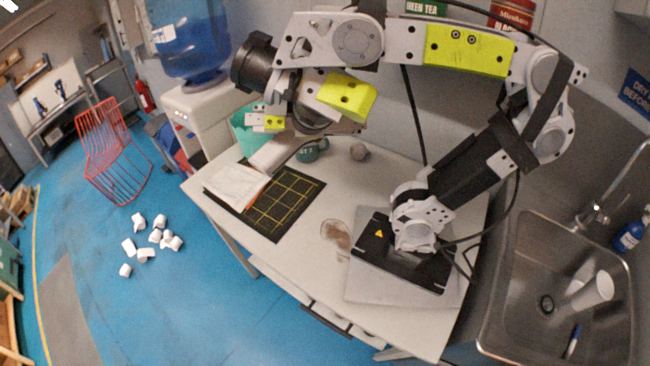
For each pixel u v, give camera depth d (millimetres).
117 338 793
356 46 177
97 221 1396
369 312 399
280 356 888
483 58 160
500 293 322
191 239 1348
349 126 369
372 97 225
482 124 510
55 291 848
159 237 1310
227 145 806
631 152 245
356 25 164
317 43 184
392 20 163
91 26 2201
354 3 184
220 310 1037
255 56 219
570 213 422
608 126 275
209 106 675
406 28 165
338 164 697
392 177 653
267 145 398
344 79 226
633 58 161
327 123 297
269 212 572
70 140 2588
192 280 1147
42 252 1050
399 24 164
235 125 712
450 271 420
